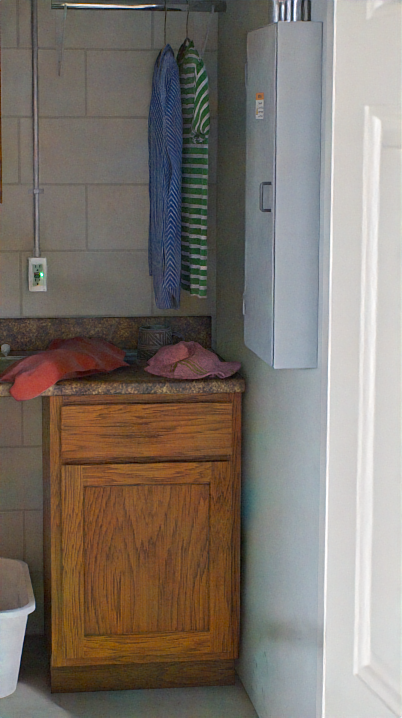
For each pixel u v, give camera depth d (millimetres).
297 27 3492
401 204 1664
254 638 4475
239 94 4572
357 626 1846
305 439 3753
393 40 1667
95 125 4912
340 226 1854
